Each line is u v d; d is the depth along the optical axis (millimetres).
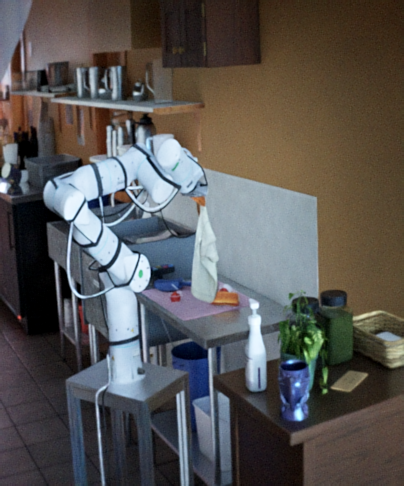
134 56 5325
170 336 4590
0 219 6857
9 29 1547
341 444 2076
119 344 3212
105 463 4414
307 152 3546
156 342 4554
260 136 3911
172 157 3054
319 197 3497
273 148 3811
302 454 2020
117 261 3069
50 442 4681
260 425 2233
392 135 2989
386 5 2924
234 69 4078
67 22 6675
